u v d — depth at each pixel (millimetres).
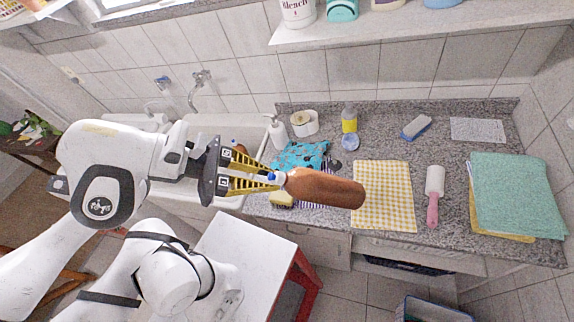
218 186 442
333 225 816
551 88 709
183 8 885
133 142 385
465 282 1141
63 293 1830
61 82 1458
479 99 892
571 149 624
